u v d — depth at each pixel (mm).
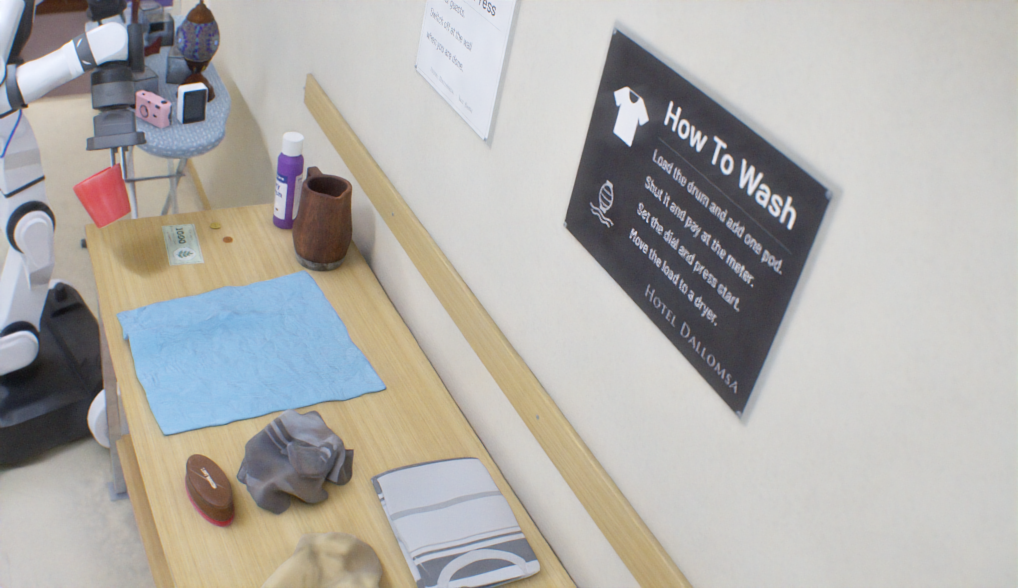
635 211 1215
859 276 909
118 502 2316
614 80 1219
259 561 1336
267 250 1992
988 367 777
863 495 929
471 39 1540
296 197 2037
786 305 998
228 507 1370
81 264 3092
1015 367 750
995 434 775
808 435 995
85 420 2399
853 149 896
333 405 1650
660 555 1235
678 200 1138
